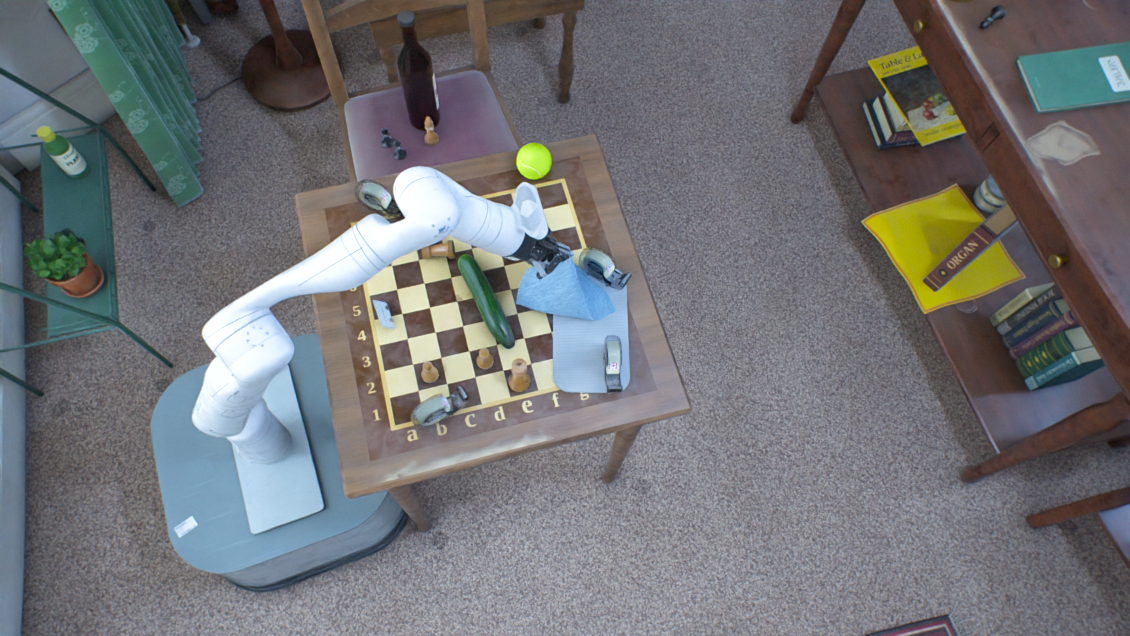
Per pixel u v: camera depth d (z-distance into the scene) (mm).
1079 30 1704
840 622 1940
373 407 1390
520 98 2543
